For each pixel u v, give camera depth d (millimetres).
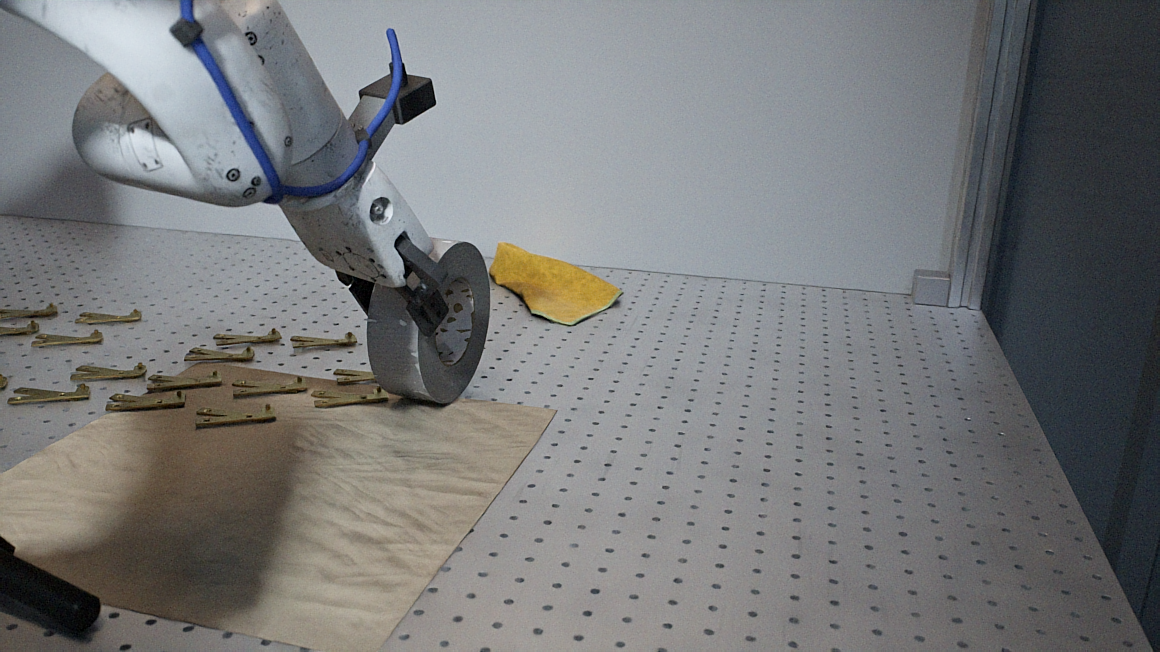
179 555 672
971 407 952
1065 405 1530
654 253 1340
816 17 1206
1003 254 1475
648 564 682
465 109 1331
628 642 602
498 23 1287
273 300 1186
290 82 653
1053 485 807
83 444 819
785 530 729
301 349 1039
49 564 656
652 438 867
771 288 1295
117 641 586
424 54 1319
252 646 586
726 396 958
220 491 755
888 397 968
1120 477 1545
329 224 742
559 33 1275
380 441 843
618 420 900
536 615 624
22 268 1275
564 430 876
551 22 1273
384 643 593
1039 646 609
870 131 1235
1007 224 1457
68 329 1072
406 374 861
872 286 1294
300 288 1233
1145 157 1399
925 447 867
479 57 1306
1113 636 620
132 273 1269
